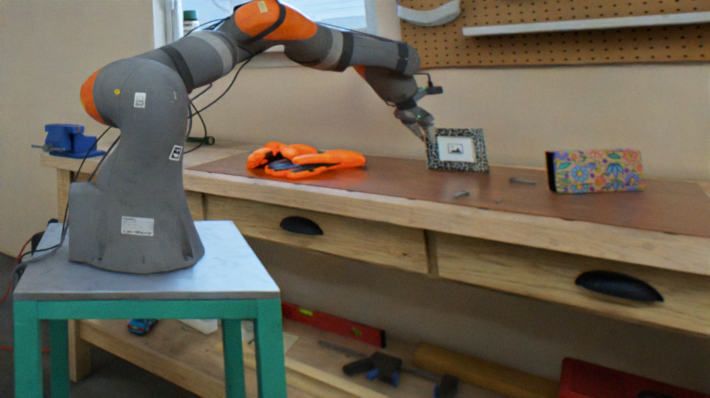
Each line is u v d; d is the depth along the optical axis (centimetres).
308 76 178.4
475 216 94.0
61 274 89.1
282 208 124.7
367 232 111.4
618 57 124.3
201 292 81.0
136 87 93.7
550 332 132.2
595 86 128.6
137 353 154.8
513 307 137.5
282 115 184.2
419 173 129.4
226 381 112.3
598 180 105.9
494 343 139.9
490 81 143.2
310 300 174.3
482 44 142.9
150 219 91.8
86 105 103.2
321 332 156.9
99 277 87.4
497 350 139.4
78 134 171.6
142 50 230.5
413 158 151.7
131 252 89.8
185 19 210.1
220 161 153.8
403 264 106.4
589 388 102.9
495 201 99.7
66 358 113.3
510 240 90.4
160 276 87.1
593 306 86.8
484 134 143.6
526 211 94.1
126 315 81.4
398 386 129.6
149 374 172.6
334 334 155.6
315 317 160.1
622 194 104.2
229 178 130.6
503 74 141.3
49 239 108.2
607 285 84.1
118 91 95.1
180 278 86.1
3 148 299.3
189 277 86.4
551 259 90.7
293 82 182.0
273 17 117.4
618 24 117.7
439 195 107.2
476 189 111.5
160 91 93.2
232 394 110.8
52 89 271.7
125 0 239.0
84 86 104.4
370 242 110.9
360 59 127.0
